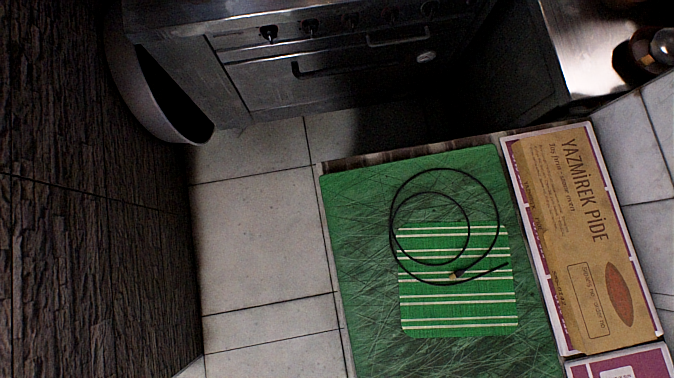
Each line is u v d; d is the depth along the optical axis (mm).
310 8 811
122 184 1078
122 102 1161
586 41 801
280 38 950
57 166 821
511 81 995
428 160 690
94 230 913
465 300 640
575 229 652
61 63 896
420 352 624
